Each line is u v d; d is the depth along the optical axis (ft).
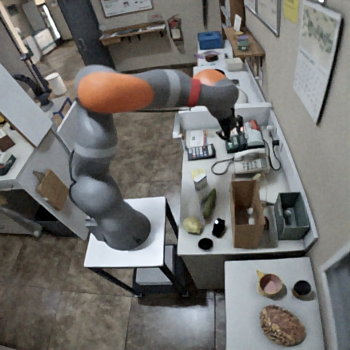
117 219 3.011
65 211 6.247
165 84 2.212
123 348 4.932
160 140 9.827
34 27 23.527
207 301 5.461
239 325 2.758
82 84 1.886
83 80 1.885
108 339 5.113
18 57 13.513
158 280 5.007
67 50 23.328
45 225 6.647
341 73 1.975
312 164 3.046
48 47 24.119
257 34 5.140
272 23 3.734
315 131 2.835
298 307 2.765
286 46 3.368
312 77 2.543
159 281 4.988
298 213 3.446
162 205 4.065
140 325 5.276
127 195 8.122
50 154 5.771
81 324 5.430
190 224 3.613
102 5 11.347
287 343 2.352
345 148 2.132
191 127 5.474
